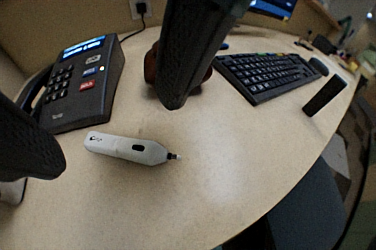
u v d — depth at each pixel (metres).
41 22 0.168
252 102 0.176
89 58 0.149
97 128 0.145
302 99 0.203
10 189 0.061
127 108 0.165
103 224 0.088
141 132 0.146
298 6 0.469
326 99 0.133
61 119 0.124
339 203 0.273
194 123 0.156
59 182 0.101
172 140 0.142
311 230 0.244
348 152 0.932
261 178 0.121
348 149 0.956
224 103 0.177
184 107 0.169
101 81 0.144
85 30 0.292
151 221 0.096
